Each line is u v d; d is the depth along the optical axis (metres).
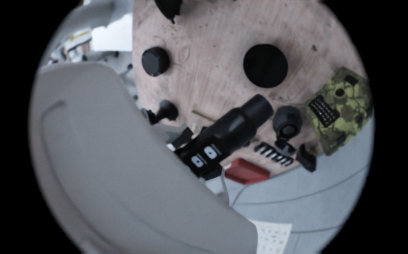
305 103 0.135
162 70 0.222
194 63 0.210
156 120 0.311
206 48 0.177
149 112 0.265
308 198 0.166
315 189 0.159
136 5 0.112
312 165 0.166
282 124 0.178
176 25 0.153
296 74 0.132
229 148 0.076
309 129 0.184
